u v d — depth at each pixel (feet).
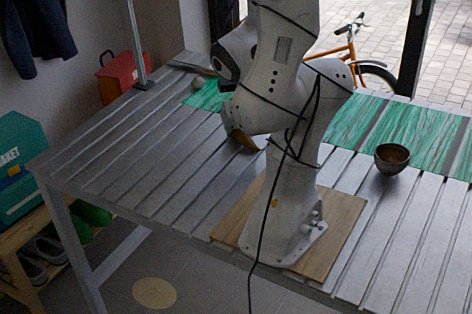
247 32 3.808
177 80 5.637
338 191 3.927
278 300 6.266
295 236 3.385
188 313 6.209
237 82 3.814
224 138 4.667
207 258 6.898
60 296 6.561
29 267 6.213
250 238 3.471
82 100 7.130
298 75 2.895
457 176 4.006
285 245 3.337
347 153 4.352
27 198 5.492
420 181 3.995
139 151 4.599
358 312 3.212
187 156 4.507
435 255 3.390
